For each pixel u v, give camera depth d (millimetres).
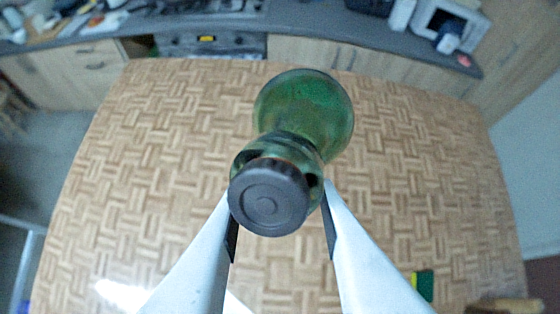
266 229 72
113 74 1244
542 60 772
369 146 783
